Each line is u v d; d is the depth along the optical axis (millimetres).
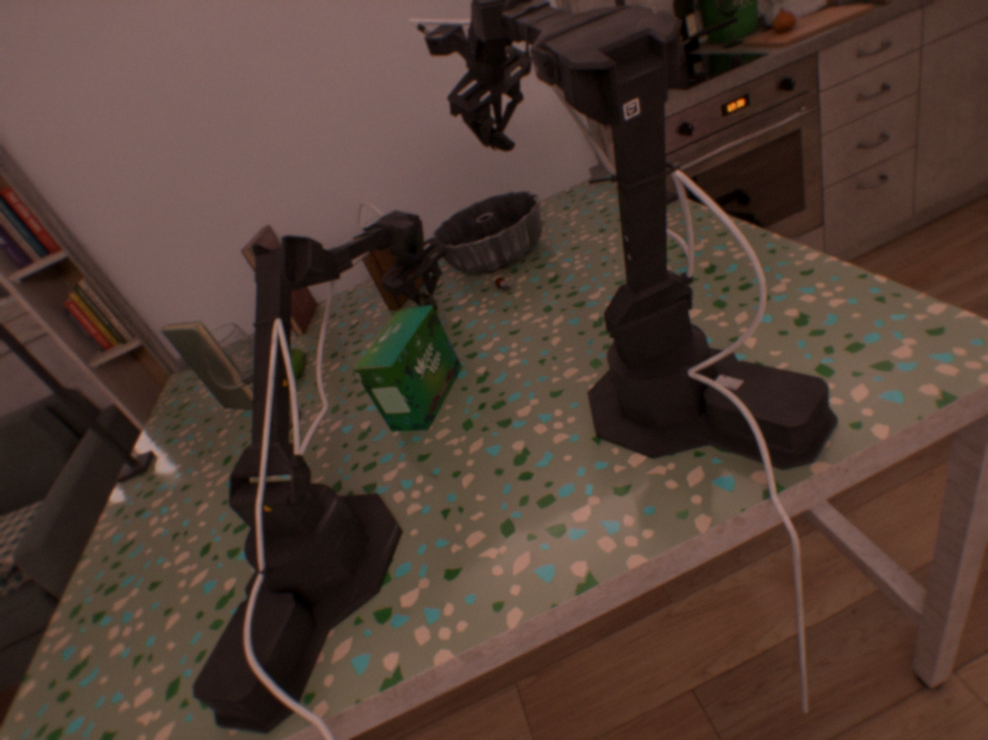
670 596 1358
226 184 1280
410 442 840
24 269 1632
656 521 581
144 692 630
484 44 723
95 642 726
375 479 798
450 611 580
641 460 654
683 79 1720
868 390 618
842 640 1147
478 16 613
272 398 630
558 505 644
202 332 1006
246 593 690
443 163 1392
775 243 929
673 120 1635
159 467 1054
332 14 1180
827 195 1910
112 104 1147
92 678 675
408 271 1074
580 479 664
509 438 768
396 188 1389
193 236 1313
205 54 1151
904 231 2178
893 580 1002
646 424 684
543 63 461
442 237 1313
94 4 1061
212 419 1139
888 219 2036
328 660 582
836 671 1106
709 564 1388
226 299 1403
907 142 1895
